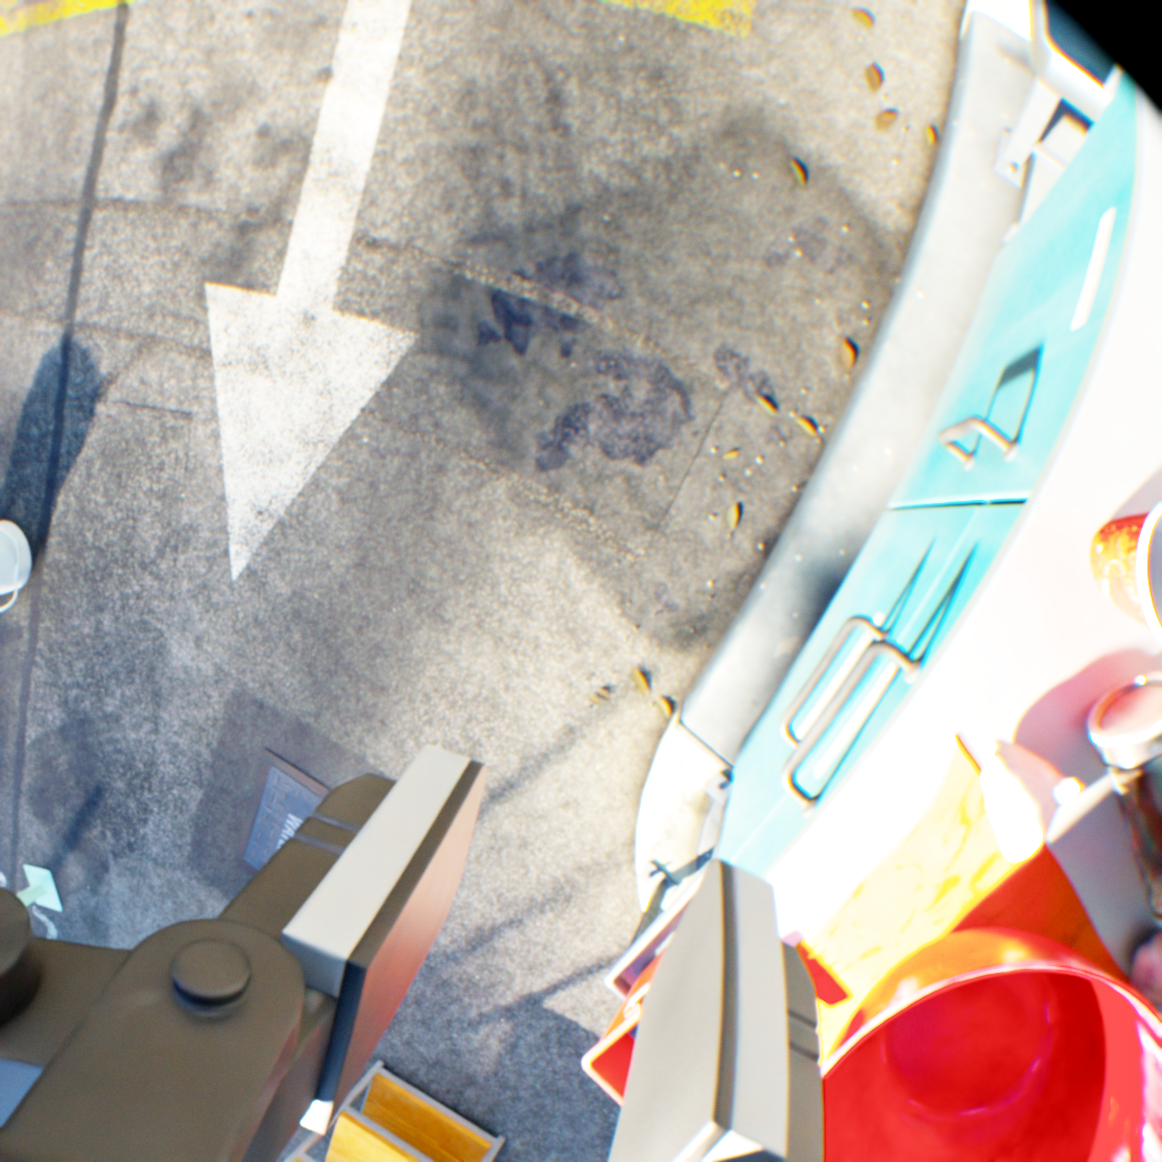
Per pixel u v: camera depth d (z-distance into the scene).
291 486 1.370
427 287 0.869
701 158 0.364
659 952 0.856
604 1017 1.451
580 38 0.307
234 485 1.468
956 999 0.253
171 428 1.484
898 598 0.321
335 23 0.513
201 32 0.649
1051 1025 0.187
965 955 0.188
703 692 0.861
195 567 1.701
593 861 1.311
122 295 1.305
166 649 1.938
